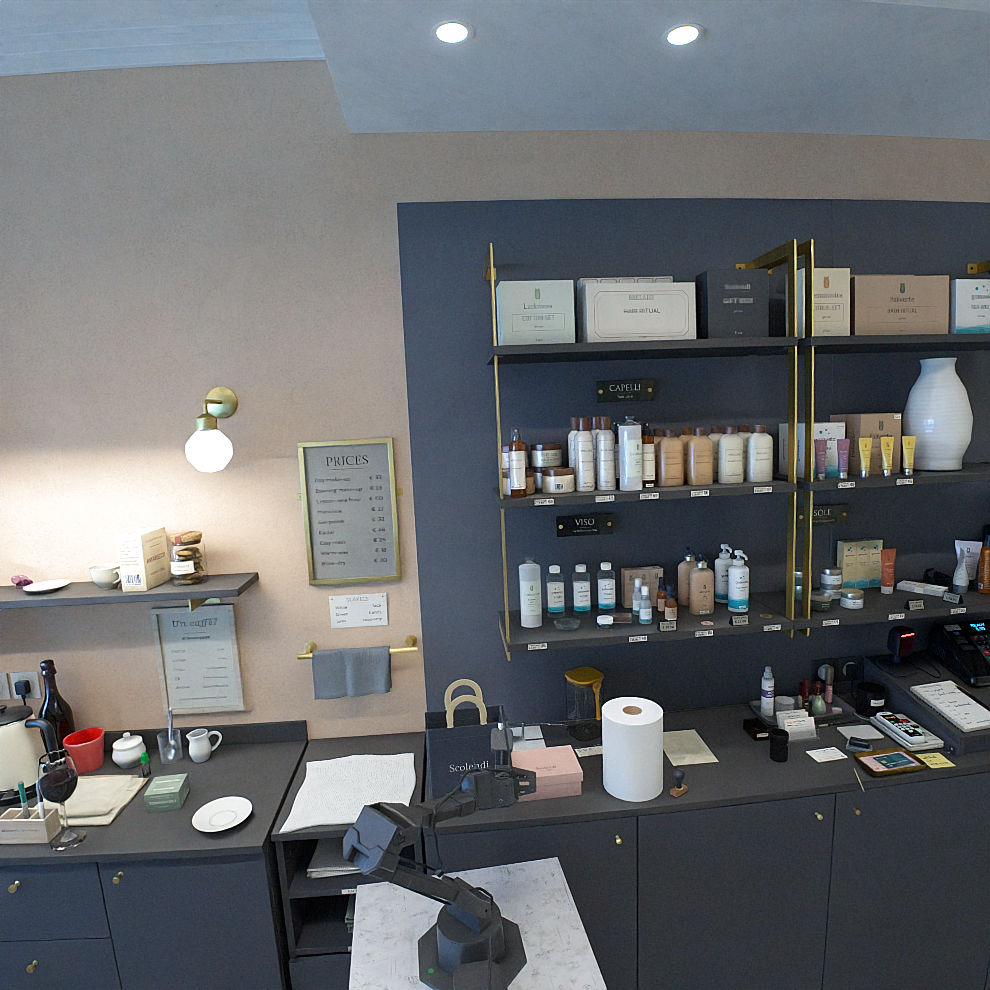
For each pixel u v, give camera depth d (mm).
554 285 1572
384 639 1858
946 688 1753
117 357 1707
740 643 1927
